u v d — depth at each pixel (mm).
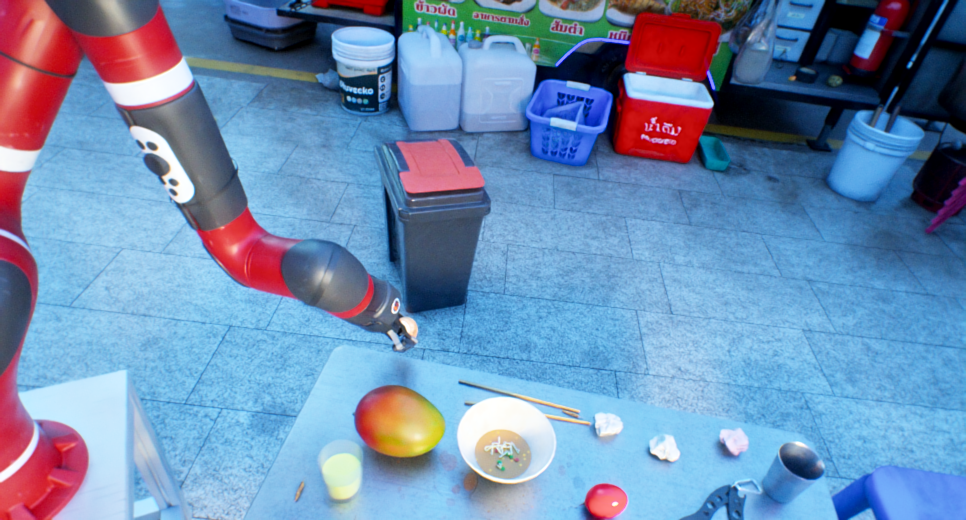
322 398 1006
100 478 844
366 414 895
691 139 2895
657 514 906
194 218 758
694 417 1063
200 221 761
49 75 720
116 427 910
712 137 3146
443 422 918
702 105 2779
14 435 740
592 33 2968
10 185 757
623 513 901
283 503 855
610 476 949
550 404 1045
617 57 3054
